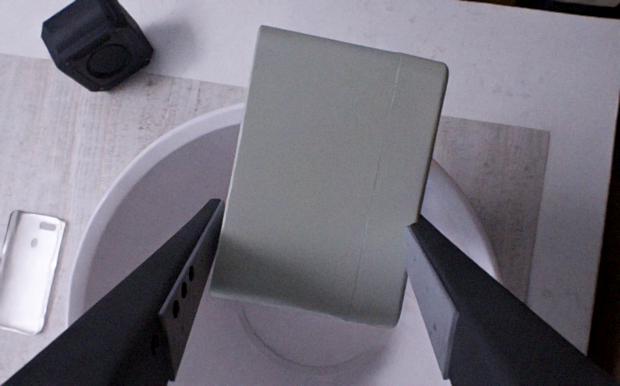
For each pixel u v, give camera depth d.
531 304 0.499
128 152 0.578
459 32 0.545
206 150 0.315
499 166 0.518
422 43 0.549
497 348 0.073
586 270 0.496
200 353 0.420
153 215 0.336
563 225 0.505
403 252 0.124
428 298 0.101
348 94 0.121
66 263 0.571
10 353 0.567
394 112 0.122
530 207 0.509
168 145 0.291
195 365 0.402
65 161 0.588
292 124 0.120
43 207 0.584
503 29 0.539
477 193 0.518
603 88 0.516
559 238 0.504
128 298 0.087
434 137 0.123
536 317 0.081
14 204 0.590
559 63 0.526
